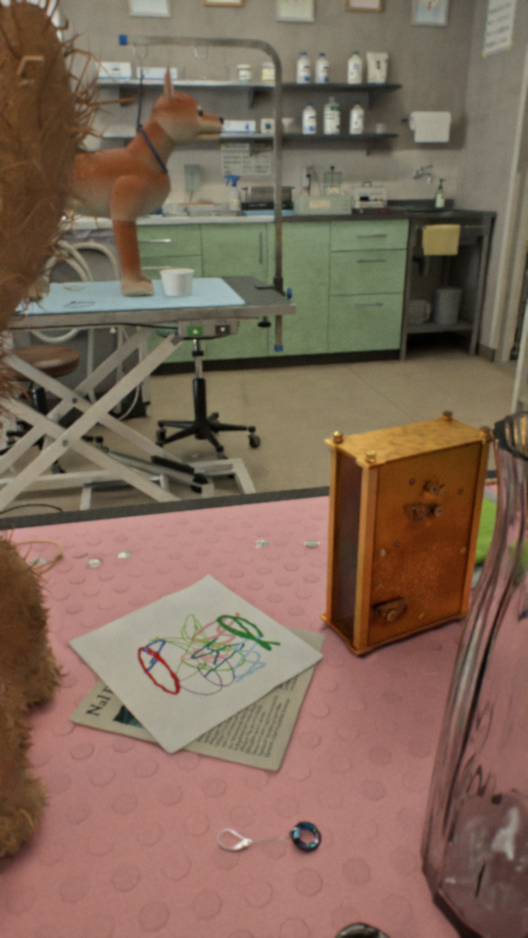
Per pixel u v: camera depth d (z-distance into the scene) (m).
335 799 0.318
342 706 0.375
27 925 0.266
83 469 2.506
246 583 0.492
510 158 3.570
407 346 4.346
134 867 0.287
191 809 0.314
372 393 3.376
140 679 0.395
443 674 0.399
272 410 3.139
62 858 0.292
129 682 0.393
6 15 0.216
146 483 1.900
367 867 0.286
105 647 0.423
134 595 0.480
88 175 1.667
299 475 2.432
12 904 0.273
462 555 0.424
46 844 0.297
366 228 3.624
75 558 0.528
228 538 0.556
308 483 2.366
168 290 1.787
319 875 0.283
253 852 0.294
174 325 2.316
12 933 0.263
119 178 1.675
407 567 0.404
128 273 1.758
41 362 2.291
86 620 0.451
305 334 3.790
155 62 3.577
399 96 3.891
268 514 0.595
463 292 4.205
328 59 3.740
